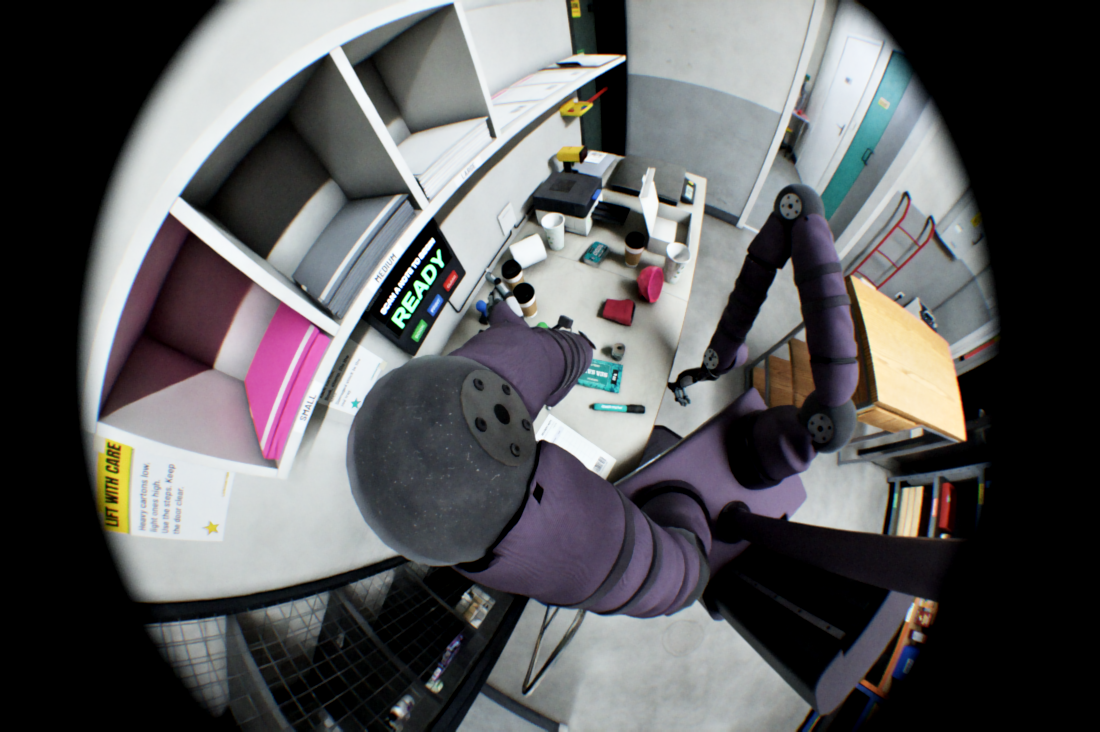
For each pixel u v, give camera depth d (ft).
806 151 5.400
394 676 1.267
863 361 1.387
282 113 0.462
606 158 3.161
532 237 2.515
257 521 0.997
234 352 0.760
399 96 0.976
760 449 1.166
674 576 0.531
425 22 0.538
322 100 0.468
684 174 2.728
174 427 0.267
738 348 1.503
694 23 2.098
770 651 0.439
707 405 4.470
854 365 0.645
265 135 0.505
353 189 1.009
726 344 1.511
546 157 2.811
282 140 0.602
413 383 0.283
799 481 1.174
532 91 1.441
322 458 1.573
